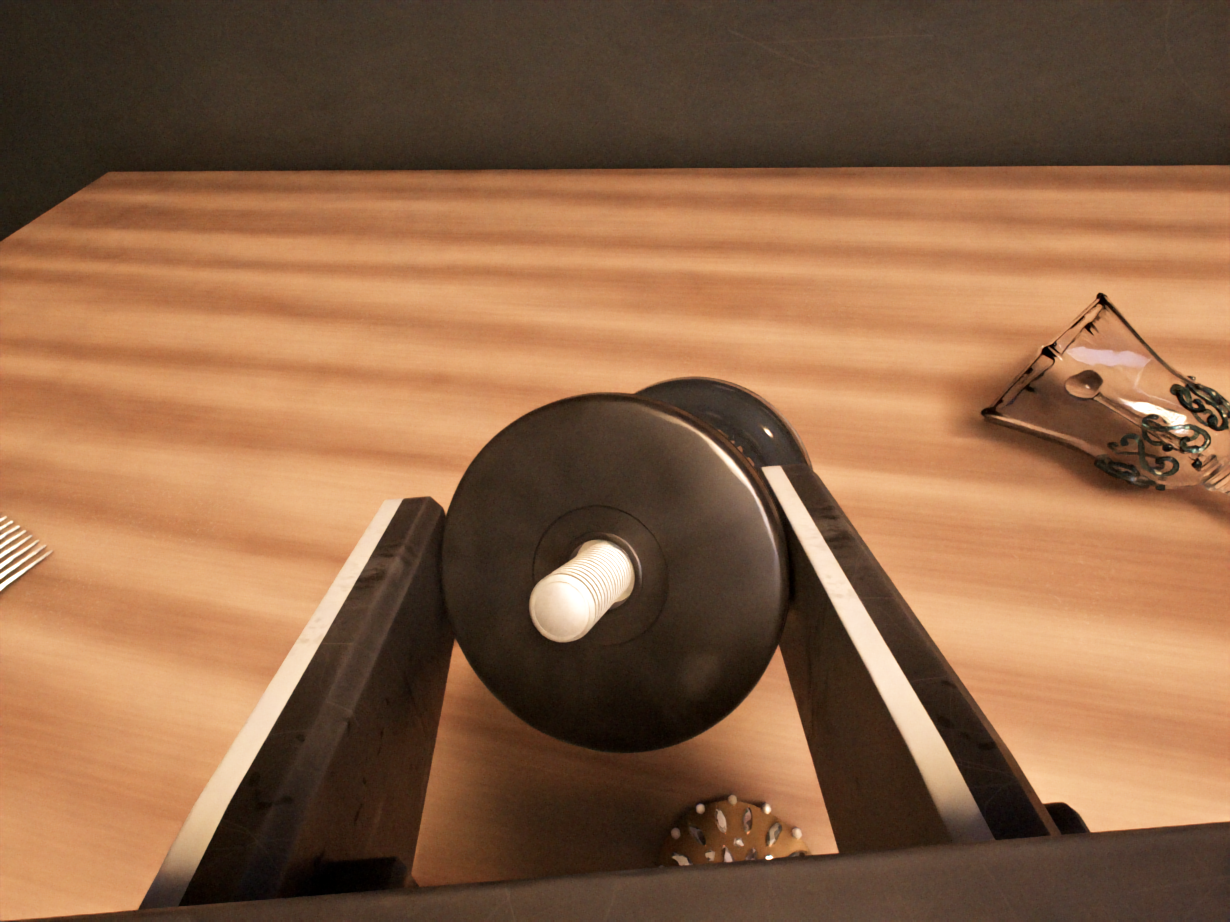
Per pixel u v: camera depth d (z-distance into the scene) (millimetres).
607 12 384
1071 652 198
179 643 233
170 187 521
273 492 279
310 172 512
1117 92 364
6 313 409
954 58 367
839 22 364
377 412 307
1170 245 332
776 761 186
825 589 66
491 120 453
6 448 318
